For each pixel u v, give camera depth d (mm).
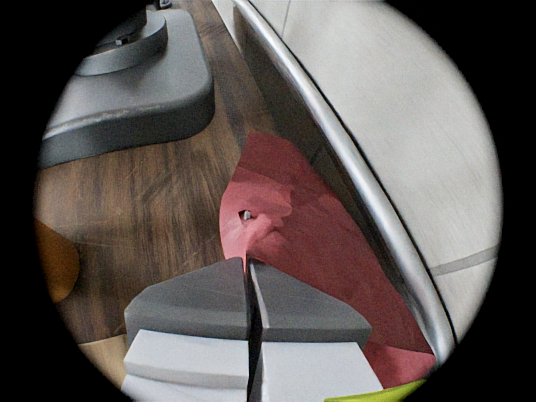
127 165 205
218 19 396
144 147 218
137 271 163
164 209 191
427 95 146
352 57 207
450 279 158
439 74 131
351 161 222
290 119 378
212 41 345
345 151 227
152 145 221
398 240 185
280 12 313
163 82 196
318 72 269
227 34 366
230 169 224
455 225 149
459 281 150
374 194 204
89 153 193
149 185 199
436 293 165
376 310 132
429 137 155
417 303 170
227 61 319
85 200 181
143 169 206
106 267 159
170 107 187
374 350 164
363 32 183
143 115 182
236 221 139
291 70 290
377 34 169
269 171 219
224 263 84
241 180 198
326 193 216
